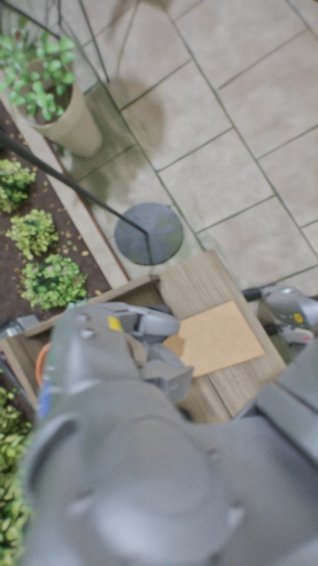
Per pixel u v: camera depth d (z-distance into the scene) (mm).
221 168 1191
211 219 1223
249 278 1202
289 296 628
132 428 66
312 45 1064
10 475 1260
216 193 1206
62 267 1294
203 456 64
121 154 1310
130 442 61
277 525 55
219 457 71
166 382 134
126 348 124
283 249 1153
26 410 1554
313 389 70
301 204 1119
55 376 105
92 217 1354
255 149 1147
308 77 1077
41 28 1362
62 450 64
